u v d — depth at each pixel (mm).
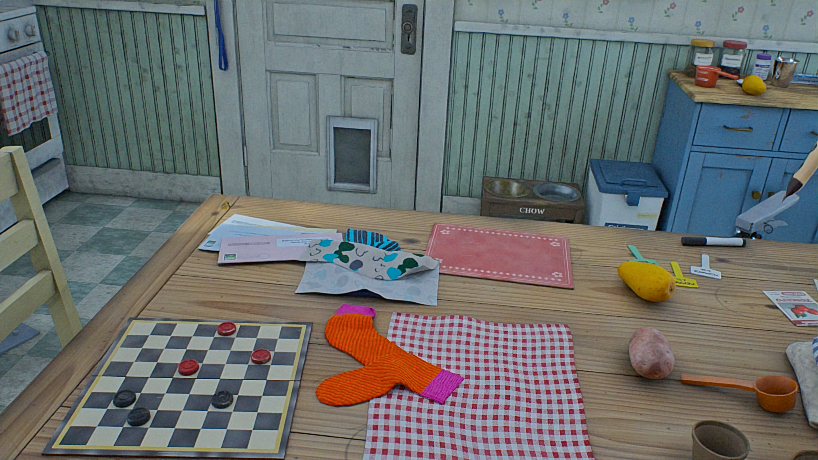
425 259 1283
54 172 3152
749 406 968
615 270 1315
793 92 2497
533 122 2942
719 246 1429
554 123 2934
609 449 880
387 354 1017
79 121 3180
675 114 2660
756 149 2484
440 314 1150
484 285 1243
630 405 959
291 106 3046
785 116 2412
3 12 2722
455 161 3060
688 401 973
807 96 2451
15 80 2721
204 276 1230
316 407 928
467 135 2999
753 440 906
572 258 1352
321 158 3136
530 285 1250
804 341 1122
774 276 1320
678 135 2598
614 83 2832
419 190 3130
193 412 903
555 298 1212
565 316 1160
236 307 1143
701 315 1181
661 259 1365
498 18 2775
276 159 3163
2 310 1180
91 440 850
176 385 951
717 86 2533
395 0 2794
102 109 3137
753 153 2483
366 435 884
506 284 1249
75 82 3094
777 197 1688
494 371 1010
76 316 1388
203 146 3164
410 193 3164
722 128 2453
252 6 2864
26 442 849
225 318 1112
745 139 2461
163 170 3244
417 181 3112
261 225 1422
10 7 2834
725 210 2599
